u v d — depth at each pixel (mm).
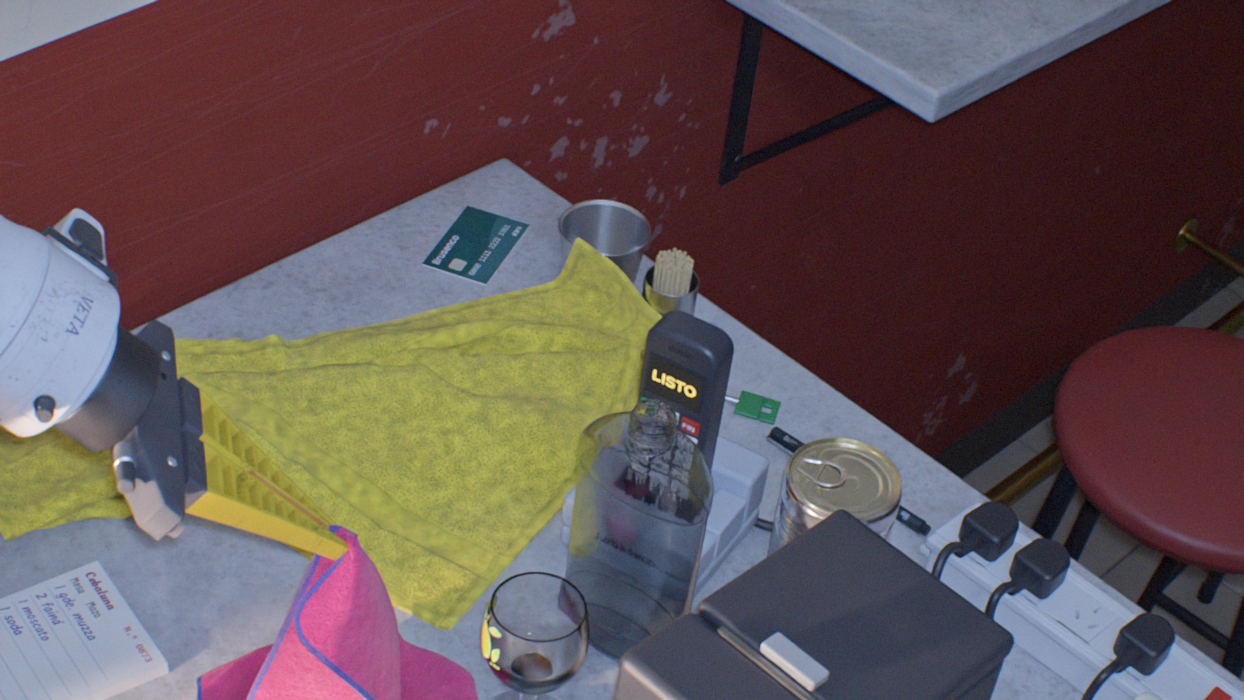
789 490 1261
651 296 1490
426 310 1523
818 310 2281
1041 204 2571
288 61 1477
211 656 1244
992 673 1161
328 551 1088
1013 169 2456
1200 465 1774
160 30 1368
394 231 1593
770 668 1117
